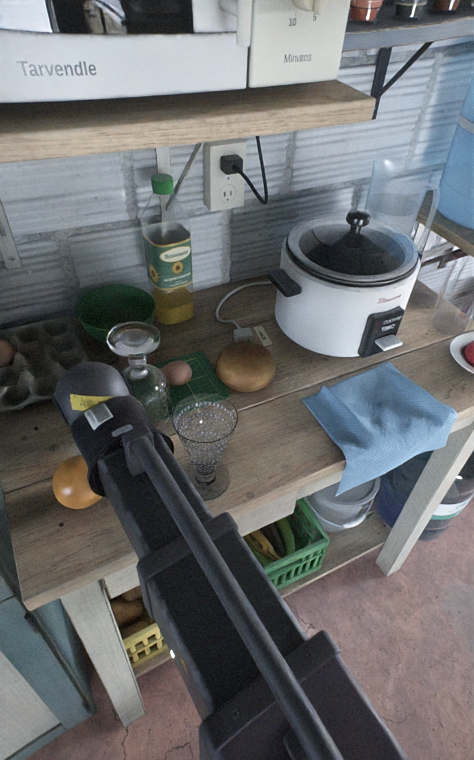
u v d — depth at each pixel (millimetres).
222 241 1012
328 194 1057
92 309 923
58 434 751
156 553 353
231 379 822
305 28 472
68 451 730
